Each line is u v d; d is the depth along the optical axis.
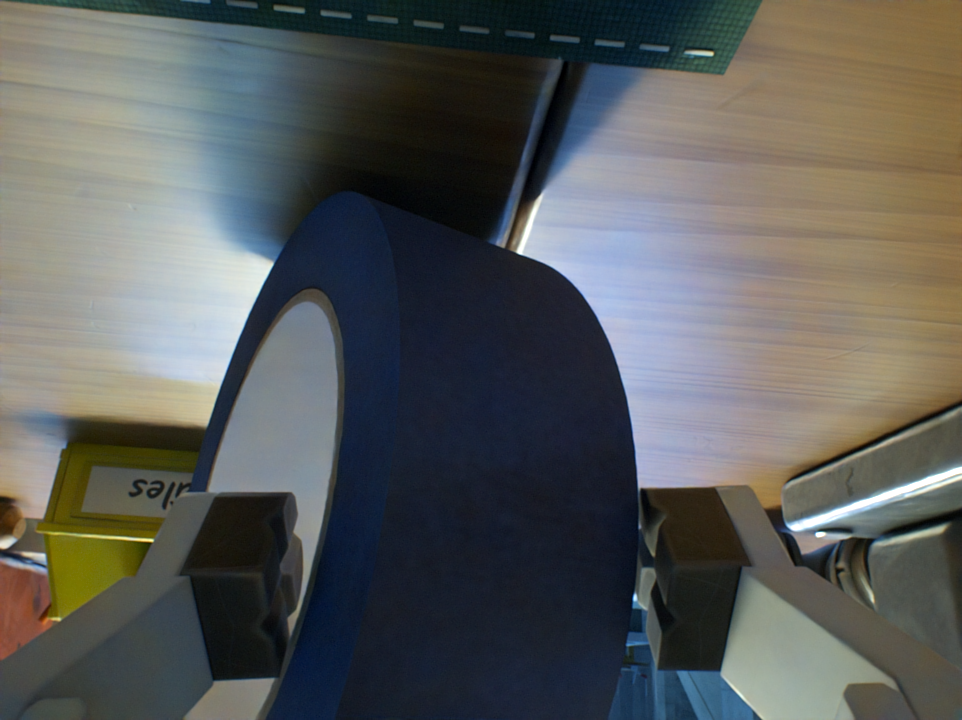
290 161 0.139
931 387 0.223
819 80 0.114
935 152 0.127
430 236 0.118
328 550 0.098
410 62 0.115
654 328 0.196
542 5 0.100
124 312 0.204
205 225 0.161
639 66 0.109
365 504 0.091
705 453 0.299
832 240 0.154
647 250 0.160
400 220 0.118
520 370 0.104
